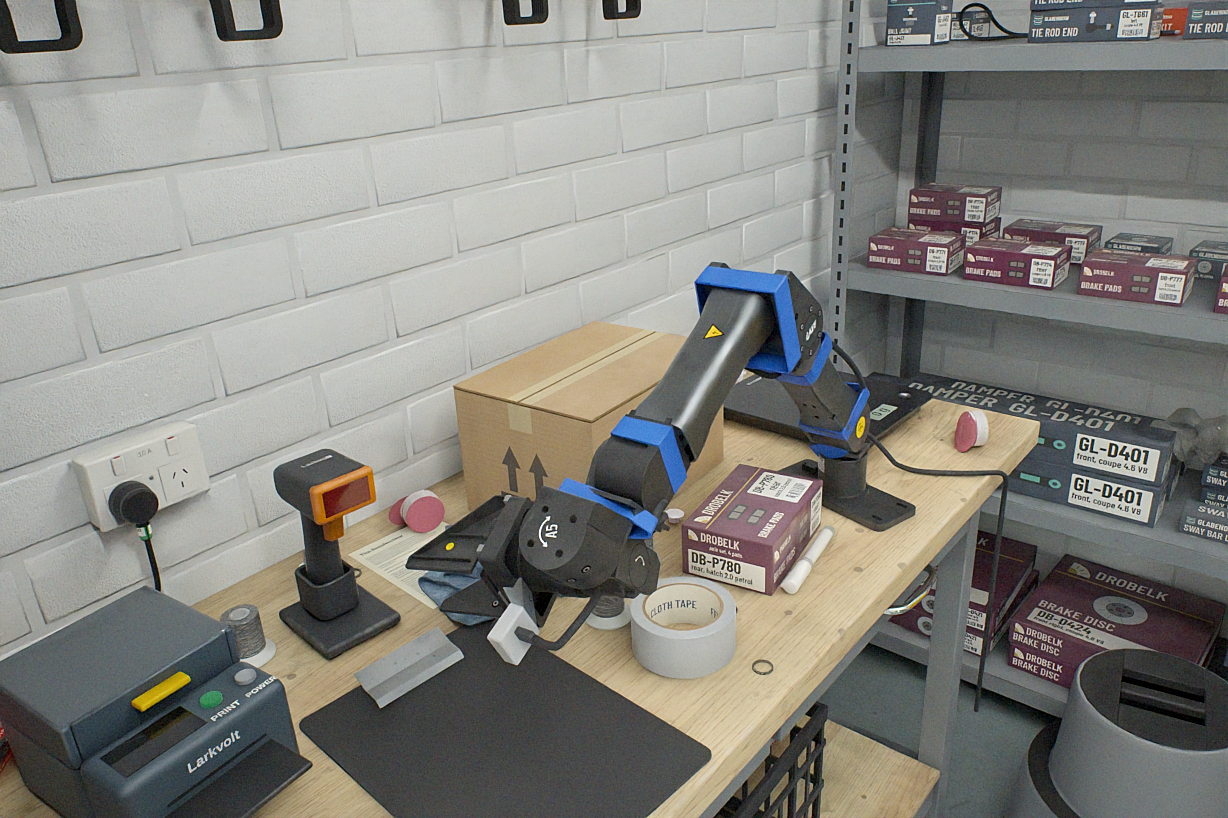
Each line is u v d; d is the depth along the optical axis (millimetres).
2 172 833
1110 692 1571
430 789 784
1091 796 1558
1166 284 1629
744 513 1063
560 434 1082
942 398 1985
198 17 935
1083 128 2000
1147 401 2100
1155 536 1756
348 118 1089
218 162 985
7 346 867
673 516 1168
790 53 1799
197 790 727
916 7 1771
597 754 811
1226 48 1433
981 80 2100
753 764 993
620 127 1468
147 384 975
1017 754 1982
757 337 872
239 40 880
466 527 840
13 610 920
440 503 1183
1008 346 2261
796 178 1921
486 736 839
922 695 2165
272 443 1105
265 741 775
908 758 1661
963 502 1193
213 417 1040
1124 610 2068
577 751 816
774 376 1003
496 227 1306
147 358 969
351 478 898
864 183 2167
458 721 858
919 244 1894
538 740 831
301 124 1045
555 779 787
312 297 1107
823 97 1934
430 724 857
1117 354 2106
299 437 1132
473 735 841
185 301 987
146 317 960
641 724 843
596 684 897
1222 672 2040
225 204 998
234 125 987
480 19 1208
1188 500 1785
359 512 1228
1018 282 1790
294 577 1105
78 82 867
